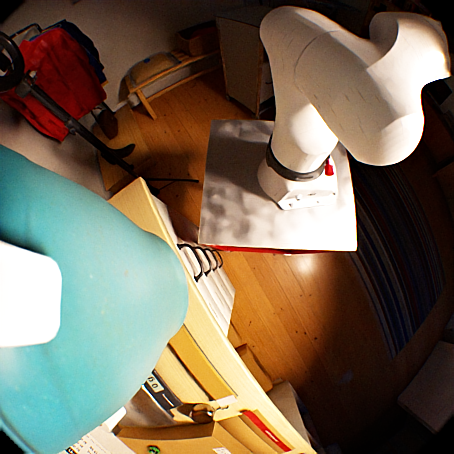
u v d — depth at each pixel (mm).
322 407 942
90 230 62
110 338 51
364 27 752
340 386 968
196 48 1015
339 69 95
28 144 570
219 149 491
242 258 1253
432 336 832
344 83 97
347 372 989
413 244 1081
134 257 84
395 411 669
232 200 464
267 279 1212
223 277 943
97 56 706
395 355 918
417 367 790
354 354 1015
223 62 1036
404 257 1081
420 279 1011
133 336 63
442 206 1059
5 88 108
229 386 340
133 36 871
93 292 51
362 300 1093
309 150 243
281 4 898
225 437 303
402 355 898
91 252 58
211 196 471
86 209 67
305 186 363
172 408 319
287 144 258
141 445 251
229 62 1001
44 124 612
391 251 1112
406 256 1079
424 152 1179
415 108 67
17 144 478
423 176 1149
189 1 727
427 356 782
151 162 1372
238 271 1241
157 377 346
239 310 1197
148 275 91
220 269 1002
